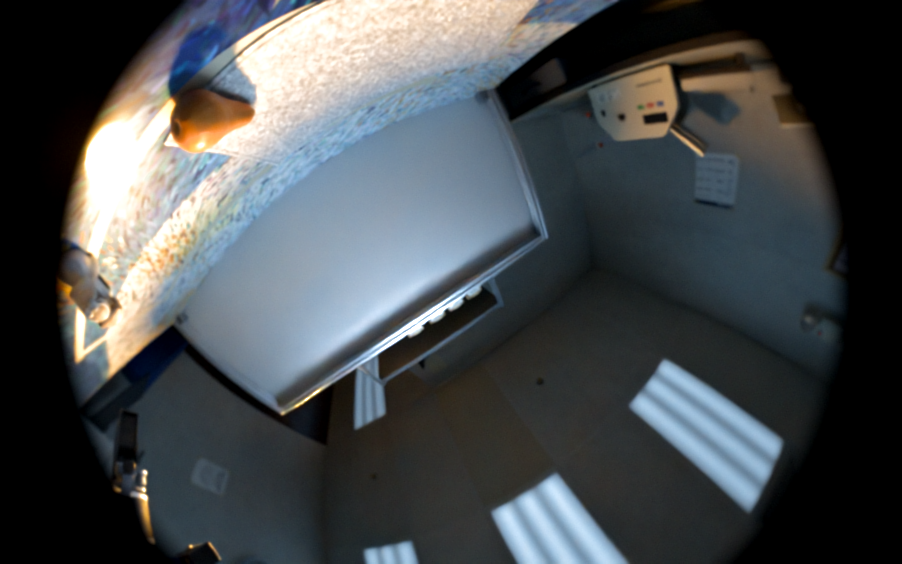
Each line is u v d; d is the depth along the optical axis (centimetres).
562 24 17.1
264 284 52.3
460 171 64.1
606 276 192.7
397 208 61.8
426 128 54.0
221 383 100.7
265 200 39.9
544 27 18.5
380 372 110.4
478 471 108.2
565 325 176.2
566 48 67.0
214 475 46.0
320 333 67.0
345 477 132.1
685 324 102.1
